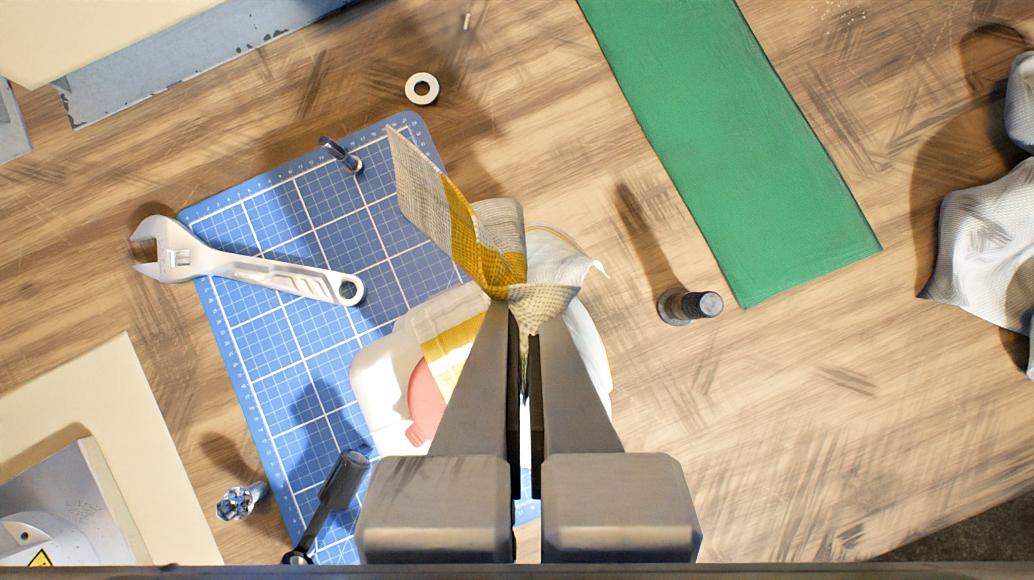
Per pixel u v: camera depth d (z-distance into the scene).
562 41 0.461
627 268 0.443
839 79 0.445
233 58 0.476
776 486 0.423
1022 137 0.401
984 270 0.414
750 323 0.434
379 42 0.470
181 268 0.448
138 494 0.451
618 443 0.068
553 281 0.143
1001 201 0.377
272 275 0.448
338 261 0.454
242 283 0.458
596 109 0.454
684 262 0.440
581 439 0.069
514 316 0.100
